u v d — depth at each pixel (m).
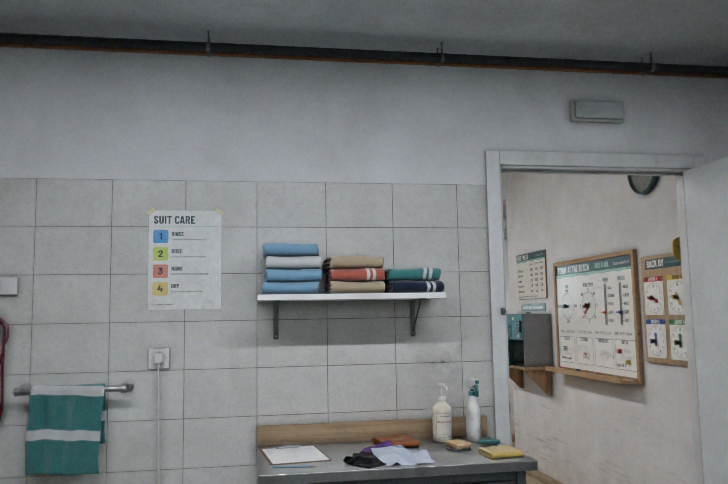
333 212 3.051
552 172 3.289
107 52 2.964
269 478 2.343
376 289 2.795
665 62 3.333
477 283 3.124
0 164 2.844
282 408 2.924
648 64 3.176
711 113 3.415
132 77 2.970
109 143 2.925
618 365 4.551
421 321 3.063
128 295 2.871
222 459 2.862
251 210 2.993
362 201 3.077
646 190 4.202
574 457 5.216
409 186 3.121
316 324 2.985
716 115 3.418
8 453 2.733
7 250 2.813
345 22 2.815
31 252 2.827
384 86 3.152
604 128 3.311
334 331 2.995
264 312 2.955
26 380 2.772
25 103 2.886
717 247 3.105
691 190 3.281
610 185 4.694
